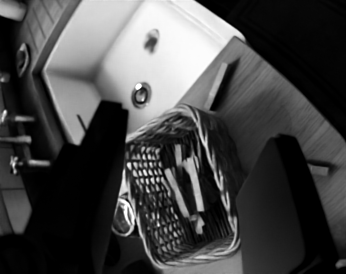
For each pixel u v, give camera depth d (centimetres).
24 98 83.5
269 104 33.5
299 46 110.4
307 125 30.1
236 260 34.5
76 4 73.0
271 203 5.9
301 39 109.6
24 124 71.4
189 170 34.7
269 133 33.3
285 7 114.2
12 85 88.4
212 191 34.4
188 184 36.2
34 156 72.6
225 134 35.8
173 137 40.9
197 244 37.9
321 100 103.6
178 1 49.4
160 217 37.9
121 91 88.3
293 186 5.2
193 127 38.7
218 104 38.3
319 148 28.9
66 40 80.2
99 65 96.9
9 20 114.7
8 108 78.5
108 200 5.4
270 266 5.0
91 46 88.2
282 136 6.4
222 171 28.2
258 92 34.6
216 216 35.7
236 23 132.1
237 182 30.7
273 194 5.9
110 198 5.7
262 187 6.6
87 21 79.2
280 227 5.2
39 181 67.2
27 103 81.1
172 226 38.7
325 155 28.3
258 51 124.9
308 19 106.6
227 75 37.3
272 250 5.2
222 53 38.3
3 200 55.5
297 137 30.9
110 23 85.1
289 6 112.7
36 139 74.2
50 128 69.3
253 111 34.9
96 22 81.6
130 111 85.0
